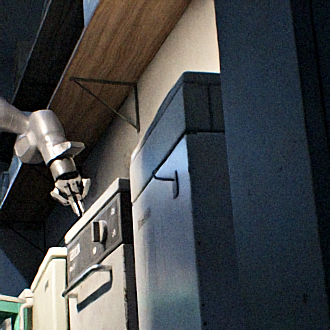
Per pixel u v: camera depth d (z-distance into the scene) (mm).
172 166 1460
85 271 2050
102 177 4392
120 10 3250
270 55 878
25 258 5971
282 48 853
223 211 1359
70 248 2191
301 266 800
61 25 4297
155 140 1572
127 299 1769
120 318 1789
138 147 1715
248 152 922
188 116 1395
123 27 3374
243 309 921
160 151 1537
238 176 945
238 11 960
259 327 882
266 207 876
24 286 5910
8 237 5978
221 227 1350
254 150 908
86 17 3370
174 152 1450
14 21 5876
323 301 759
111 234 1865
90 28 3365
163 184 1514
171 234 1460
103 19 3306
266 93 884
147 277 1614
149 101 3679
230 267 1333
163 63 3515
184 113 1399
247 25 936
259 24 906
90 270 1862
